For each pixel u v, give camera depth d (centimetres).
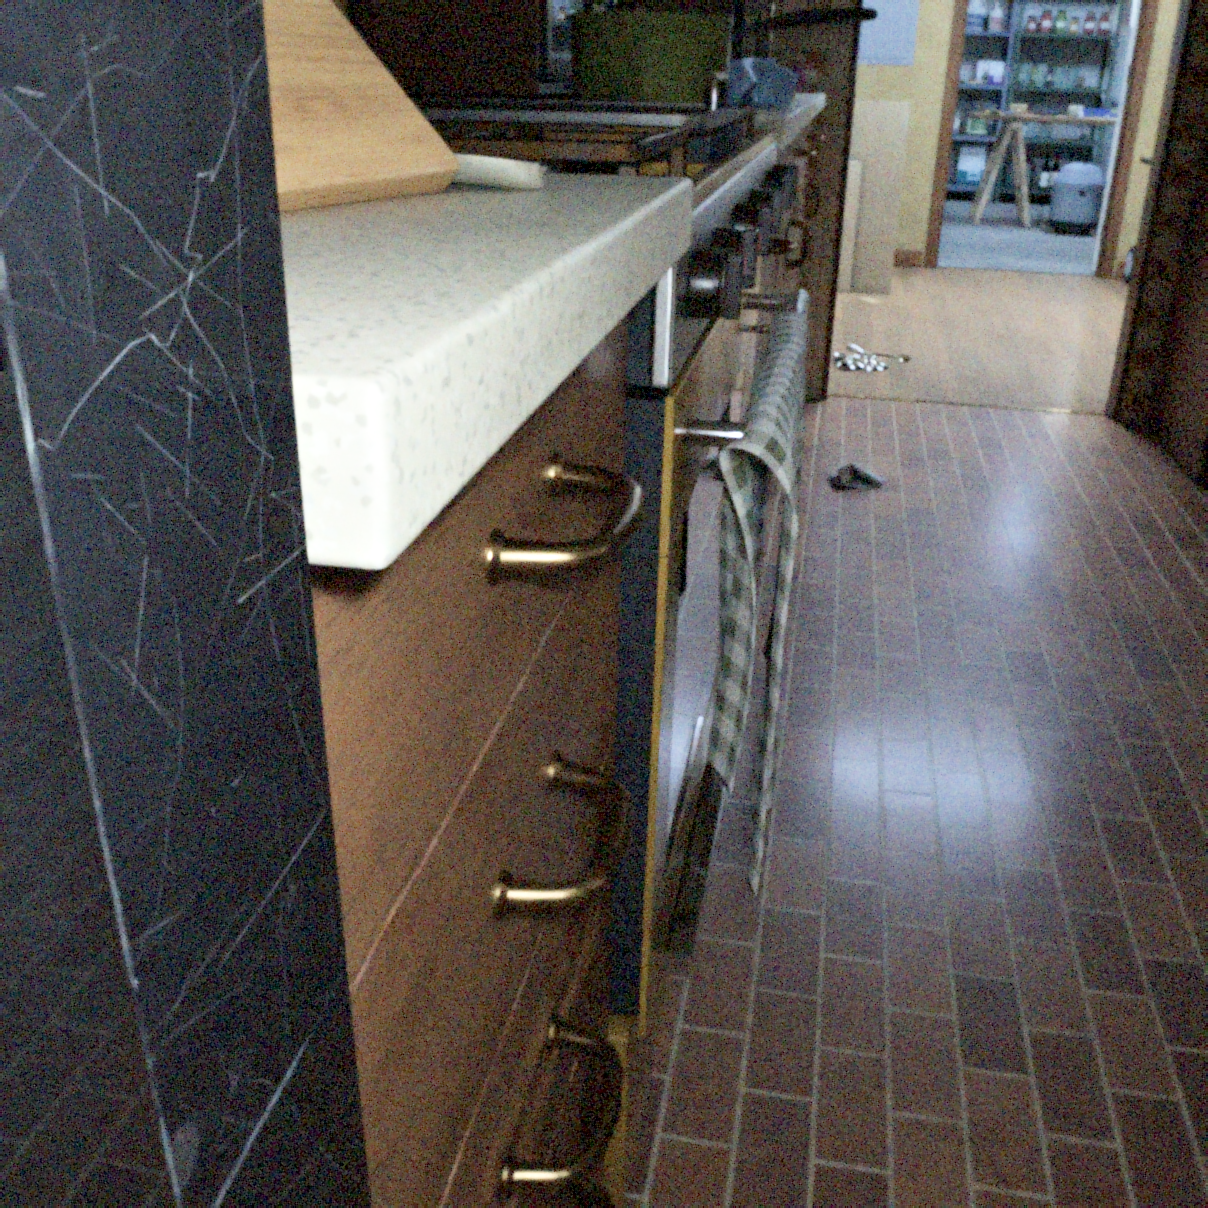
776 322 103.0
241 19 16.9
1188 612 233.3
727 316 72.3
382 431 21.8
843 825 165.6
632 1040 90.8
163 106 15.2
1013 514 283.4
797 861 157.9
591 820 70.4
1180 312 334.7
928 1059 126.2
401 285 30.5
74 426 14.1
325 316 26.7
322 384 21.5
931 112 608.4
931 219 628.3
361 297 28.9
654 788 79.2
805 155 250.3
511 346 29.8
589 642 63.7
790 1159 114.2
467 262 34.2
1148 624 227.8
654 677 75.8
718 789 121.4
